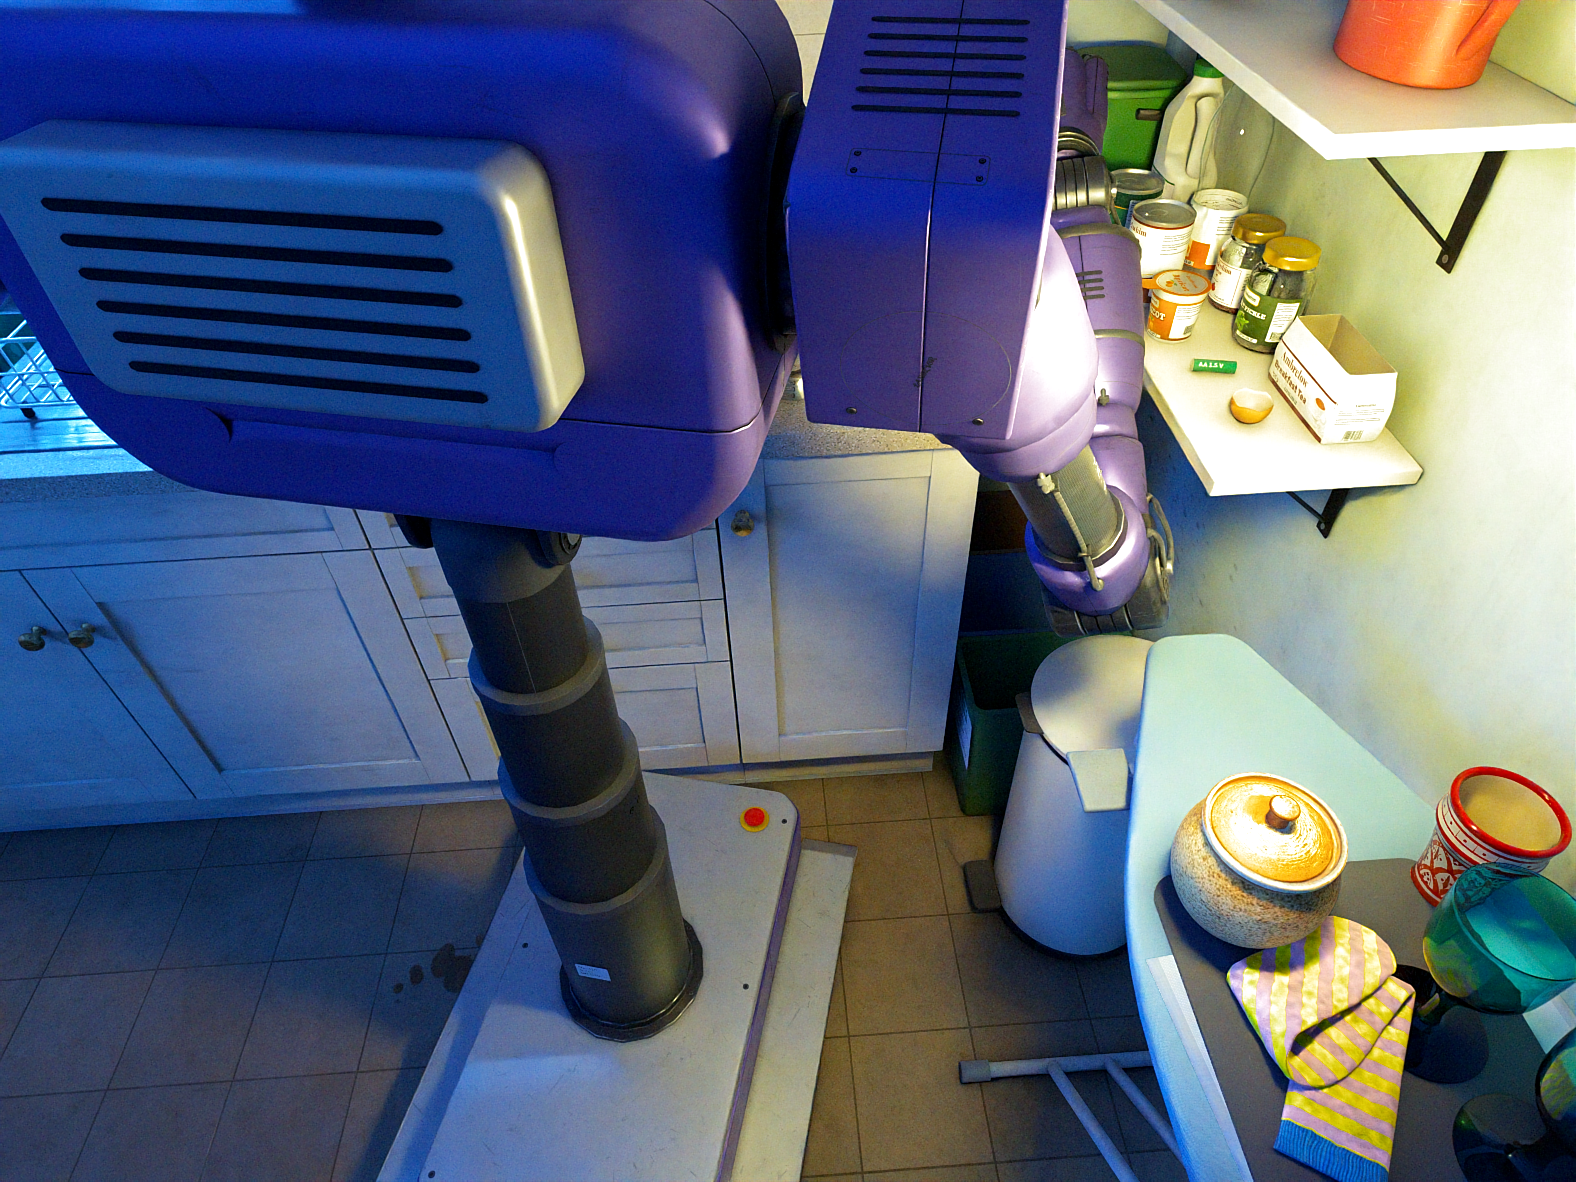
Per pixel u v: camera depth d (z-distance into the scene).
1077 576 0.904
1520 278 0.869
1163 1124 1.331
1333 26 0.972
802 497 1.405
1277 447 1.040
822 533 1.454
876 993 1.660
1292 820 0.714
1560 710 0.854
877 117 0.496
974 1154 1.480
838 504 1.418
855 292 0.518
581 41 0.471
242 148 0.501
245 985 1.700
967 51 0.515
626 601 1.516
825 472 1.367
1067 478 0.778
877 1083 1.556
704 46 0.501
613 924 1.154
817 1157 1.482
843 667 1.665
